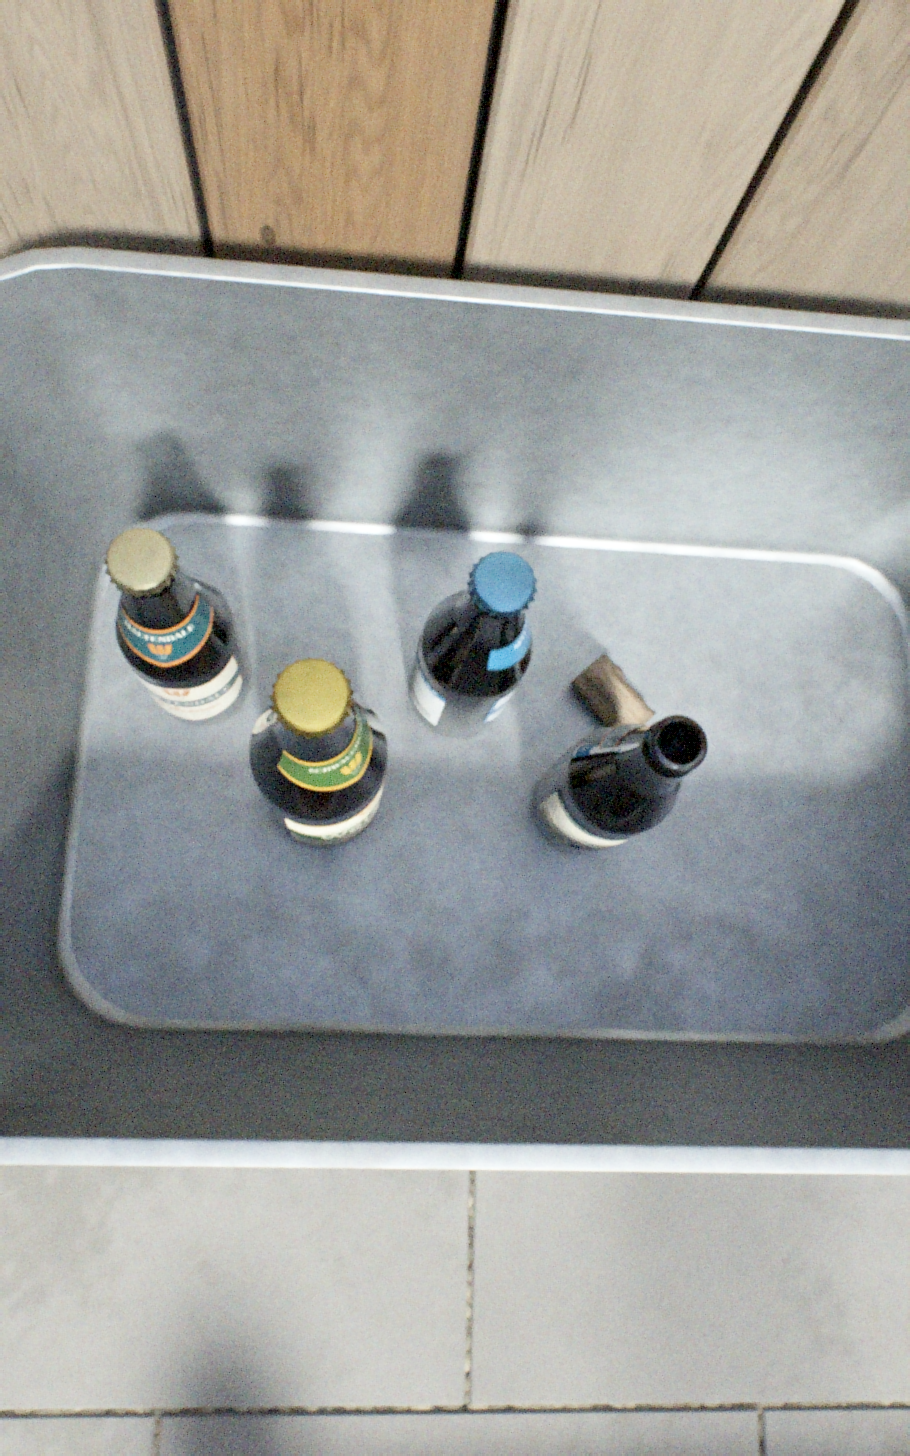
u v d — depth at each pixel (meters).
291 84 0.453
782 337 0.514
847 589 0.718
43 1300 1.023
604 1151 0.416
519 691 0.678
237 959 0.624
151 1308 1.031
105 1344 1.021
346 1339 1.044
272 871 0.637
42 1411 1.006
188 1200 1.056
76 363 0.534
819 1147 0.426
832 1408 1.077
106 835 0.631
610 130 0.473
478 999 0.633
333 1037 0.610
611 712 0.657
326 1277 1.054
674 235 0.540
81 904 0.621
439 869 0.648
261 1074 0.512
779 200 0.513
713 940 0.656
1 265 0.472
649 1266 1.087
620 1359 1.065
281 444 0.607
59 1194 1.045
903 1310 1.104
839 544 0.708
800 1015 0.651
